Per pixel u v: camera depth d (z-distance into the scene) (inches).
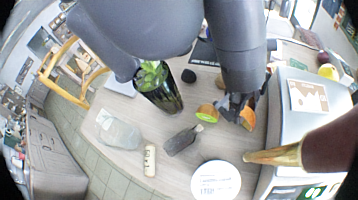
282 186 4.75
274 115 8.19
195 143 10.88
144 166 10.76
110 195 38.31
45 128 51.90
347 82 5.11
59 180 26.41
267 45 4.78
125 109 14.89
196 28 2.74
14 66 54.05
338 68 6.31
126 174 43.02
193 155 10.35
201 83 13.97
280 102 7.62
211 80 13.83
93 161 49.10
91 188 40.95
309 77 6.78
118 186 40.45
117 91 16.37
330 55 7.89
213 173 5.58
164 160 10.70
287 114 6.32
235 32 4.12
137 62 17.64
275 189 4.94
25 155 19.41
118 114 14.79
